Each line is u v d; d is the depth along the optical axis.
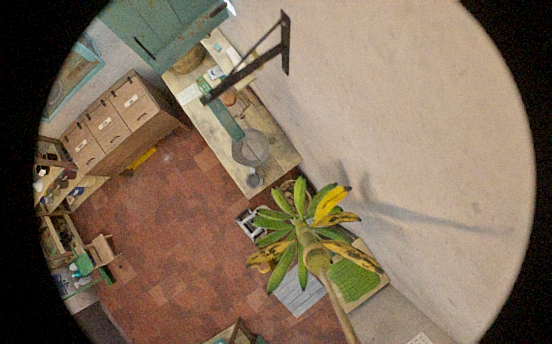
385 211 0.846
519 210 0.272
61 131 1.774
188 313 2.560
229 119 0.768
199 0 0.702
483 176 0.313
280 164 1.753
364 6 0.308
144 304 2.563
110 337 2.357
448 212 0.463
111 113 1.826
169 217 2.597
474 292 0.550
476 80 0.232
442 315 0.989
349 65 0.452
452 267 0.600
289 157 1.755
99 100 1.804
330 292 0.363
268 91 1.304
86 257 2.132
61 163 1.709
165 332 2.551
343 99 0.575
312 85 0.691
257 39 0.847
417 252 0.801
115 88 1.807
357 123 0.594
